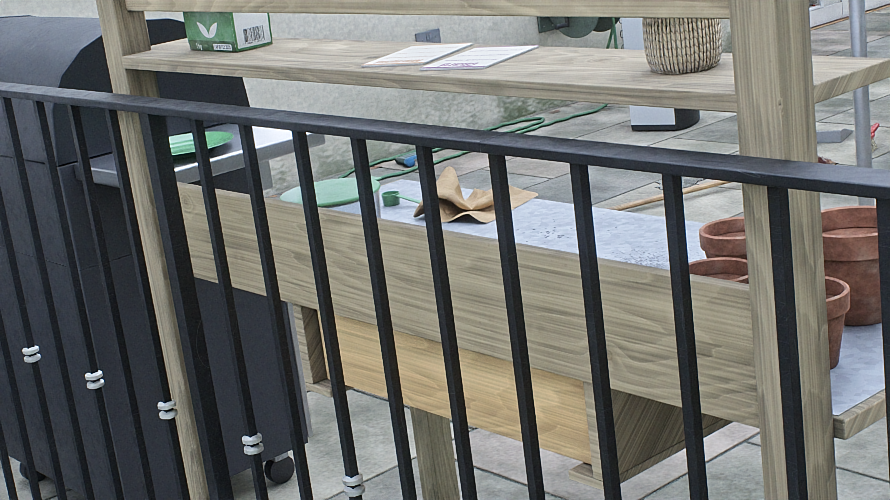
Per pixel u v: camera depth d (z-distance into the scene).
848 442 3.311
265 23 2.018
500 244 1.520
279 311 1.905
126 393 2.307
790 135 1.275
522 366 1.551
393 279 1.817
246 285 2.092
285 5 1.809
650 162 1.308
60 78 2.937
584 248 1.426
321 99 6.539
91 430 3.199
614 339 1.545
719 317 1.425
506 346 1.685
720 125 6.637
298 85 6.448
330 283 1.926
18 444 3.554
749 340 1.404
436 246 1.605
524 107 7.362
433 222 1.597
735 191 5.509
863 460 3.215
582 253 1.430
